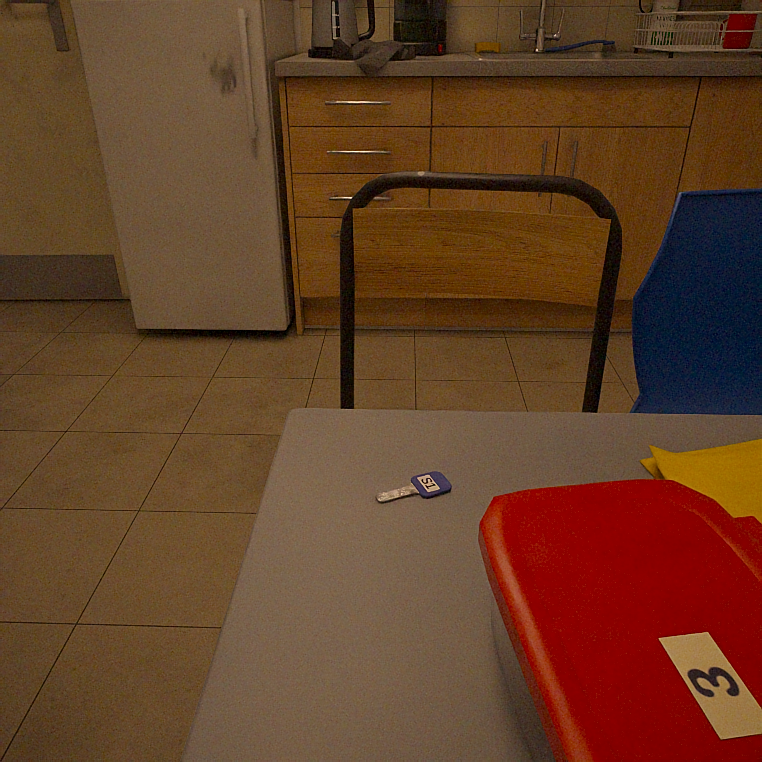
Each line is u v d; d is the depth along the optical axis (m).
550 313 2.392
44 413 1.925
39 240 2.576
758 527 0.304
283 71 1.937
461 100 1.995
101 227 2.551
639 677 0.232
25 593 1.318
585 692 0.227
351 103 1.969
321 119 2.035
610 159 2.062
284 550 0.384
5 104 2.336
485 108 2.003
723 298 0.988
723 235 0.951
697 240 0.943
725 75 1.900
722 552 0.286
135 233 2.178
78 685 1.135
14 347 2.317
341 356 0.971
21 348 2.309
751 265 0.975
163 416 1.908
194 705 1.101
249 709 0.296
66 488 1.615
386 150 2.073
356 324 2.441
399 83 1.978
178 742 1.045
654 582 0.271
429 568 0.371
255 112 1.980
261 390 2.040
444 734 0.285
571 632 0.249
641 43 2.222
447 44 2.438
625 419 0.509
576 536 0.295
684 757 0.207
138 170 2.077
